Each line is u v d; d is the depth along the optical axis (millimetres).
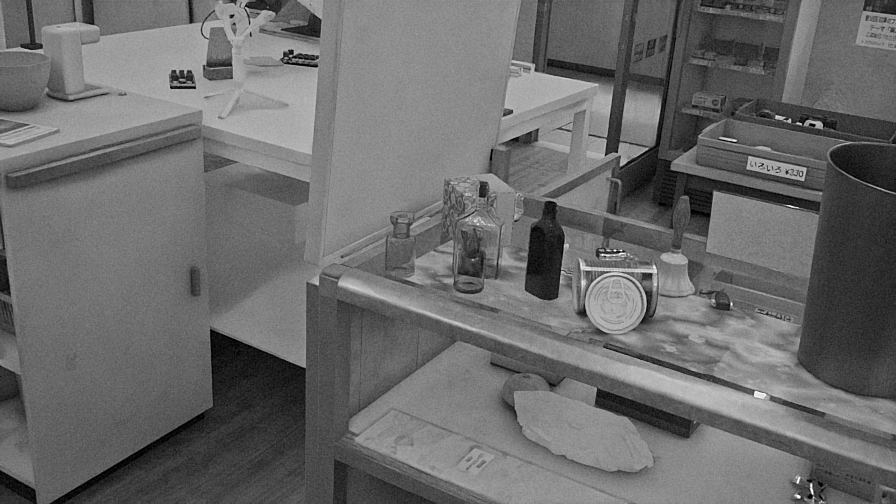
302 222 3423
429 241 1784
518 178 5057
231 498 2453
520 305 1490
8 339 2333
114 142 2220
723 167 2922
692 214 4703
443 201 1739
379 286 1525
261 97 2806
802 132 3155
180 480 2508
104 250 2276
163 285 2475
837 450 1194
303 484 2525
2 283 2487
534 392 1727
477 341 1438
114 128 2233
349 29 1431
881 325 1235
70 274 2207
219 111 2633
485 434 1723
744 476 1654
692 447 1726
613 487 1600
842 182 1229
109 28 5414
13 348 2294
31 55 2385
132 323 2415
